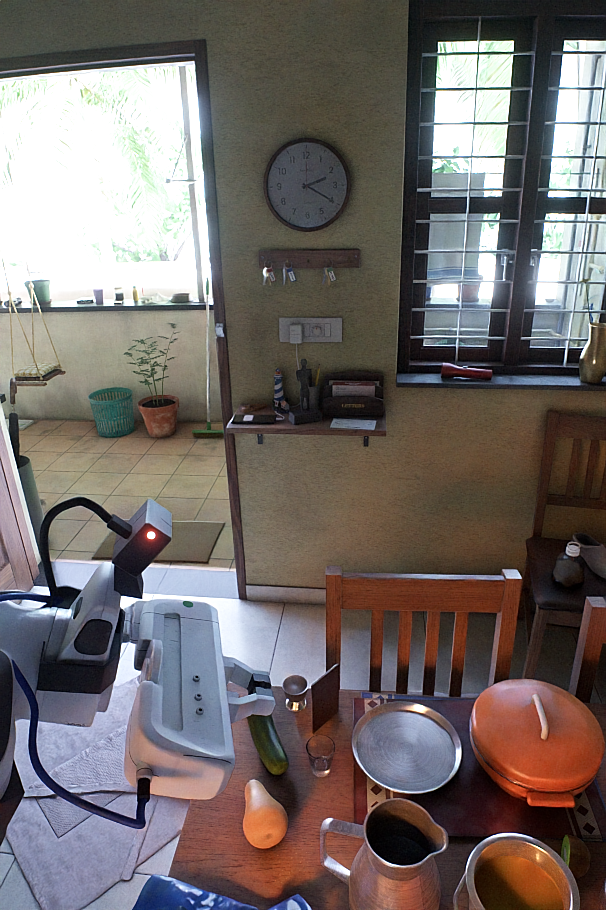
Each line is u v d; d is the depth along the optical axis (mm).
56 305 4354
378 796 920
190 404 4541
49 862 1536
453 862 823
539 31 1674
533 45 1717
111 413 4539
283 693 1129
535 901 714
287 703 1103
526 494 2222
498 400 2080
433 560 2394
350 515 2348
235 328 2077
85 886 1480
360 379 2081
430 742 1007
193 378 4447
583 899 764
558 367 2099
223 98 1769
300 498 2340
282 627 2416
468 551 2358
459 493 2252
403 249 1990
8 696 383
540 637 1886
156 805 1697
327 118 1762
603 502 2087
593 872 797
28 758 1845
